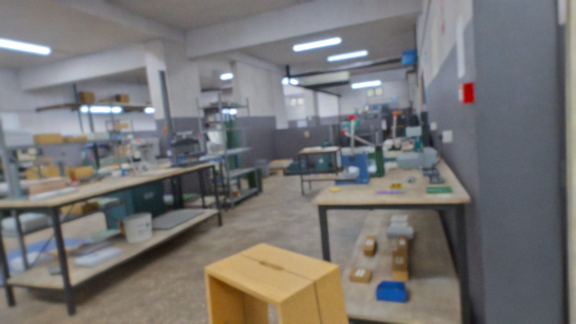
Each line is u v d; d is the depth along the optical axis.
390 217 3.393
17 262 3.167
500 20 1.257
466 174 1.751
